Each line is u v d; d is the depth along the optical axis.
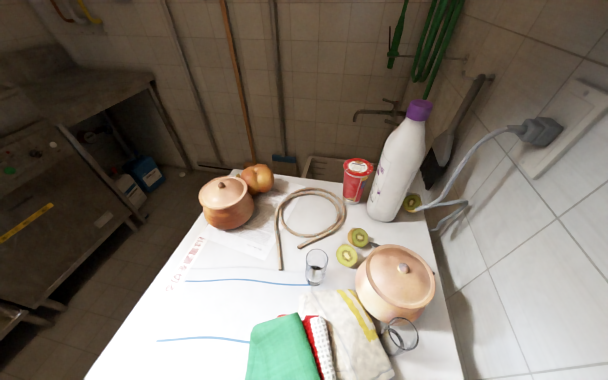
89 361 1.018
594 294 0.231
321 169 1.645
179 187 1.874
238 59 1.261
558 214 0.280
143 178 1.734
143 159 1.742
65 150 1.047
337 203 0.573
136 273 1.323
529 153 0.328
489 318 0.367
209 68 1.335
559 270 0.269
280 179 0.645
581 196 0.256
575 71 0.285
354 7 0.991
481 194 0.434
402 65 1.107
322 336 0.308
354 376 0.288
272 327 0.332
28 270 0.991
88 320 1.142
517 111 0.373
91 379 0.324
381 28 1.022
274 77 1.288
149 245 1.463
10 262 0.931
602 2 0.265
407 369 0.328
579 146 0.267
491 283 0.374
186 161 1.910
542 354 0.274
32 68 1.325
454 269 0.487
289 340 0.311
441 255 0.551
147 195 1.808
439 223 0.522
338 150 1.549
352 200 0.555
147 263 1.370
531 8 0.376
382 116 1.311
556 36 0.320
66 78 1.366
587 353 0.229
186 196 1.794
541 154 0.308
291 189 0.612
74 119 1.084
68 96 1.145
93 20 1.234
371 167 0.505
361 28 1.038
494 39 0.466
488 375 0.352
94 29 1.320
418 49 0.859
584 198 0.253
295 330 0.310
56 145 1.008
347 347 0.306
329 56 1.150
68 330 1.110
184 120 1.661
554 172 0.293
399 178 0.422
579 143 0.267
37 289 1.032
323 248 0.477
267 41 1.163
